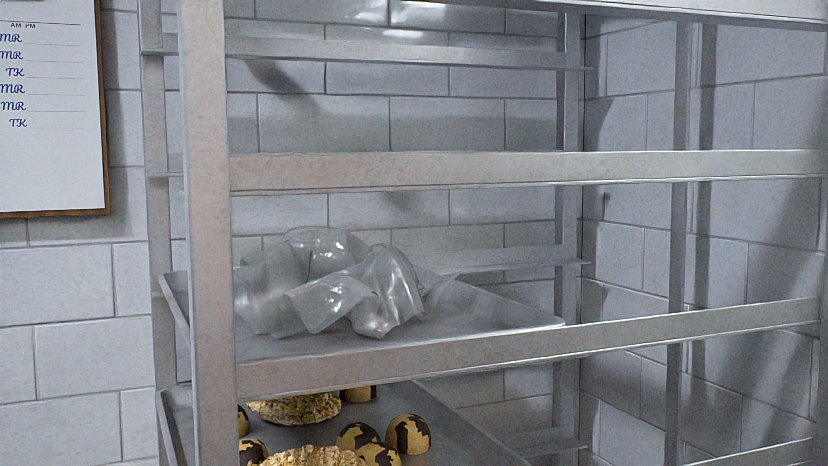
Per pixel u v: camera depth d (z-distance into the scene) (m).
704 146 1.035
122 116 1.000
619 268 1.219
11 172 0.934
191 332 0.516
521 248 1.174
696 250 1.058
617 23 1.193
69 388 1.006
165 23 1.010
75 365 1.007
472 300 0.828
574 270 1.221
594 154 0.647
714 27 1.007
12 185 0.936
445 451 0.821
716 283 1.027
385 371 0.589
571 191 1.204
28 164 0.941
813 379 0.892
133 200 1.015
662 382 1.137
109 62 0.987
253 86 1.064
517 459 0.742
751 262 0.969
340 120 1.119
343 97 1.117
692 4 0.673
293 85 1.086
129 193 1.013
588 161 0.645
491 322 0.772
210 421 0.514
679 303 0.996
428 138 1.177
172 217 1.037
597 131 1.255
